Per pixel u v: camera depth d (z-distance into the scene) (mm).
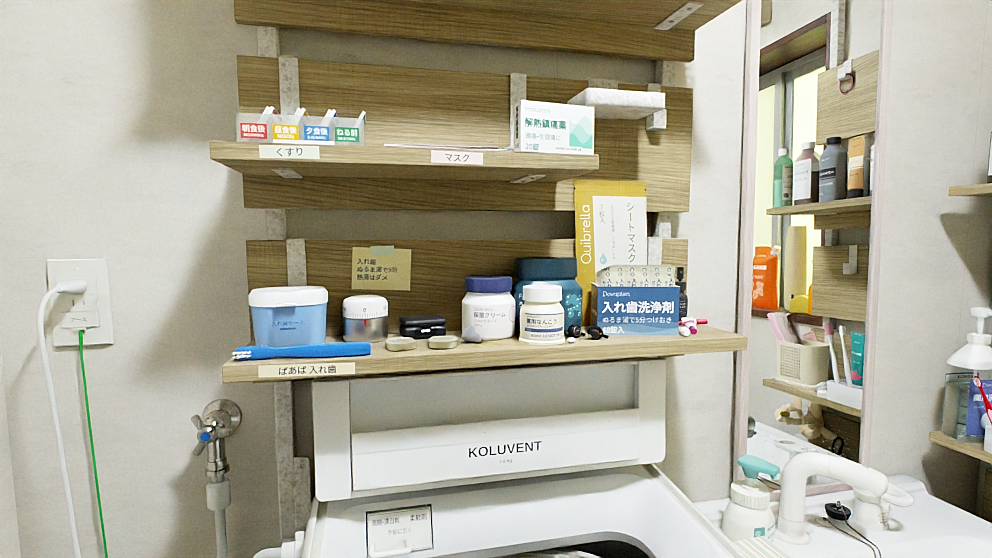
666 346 705
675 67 885
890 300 1043
